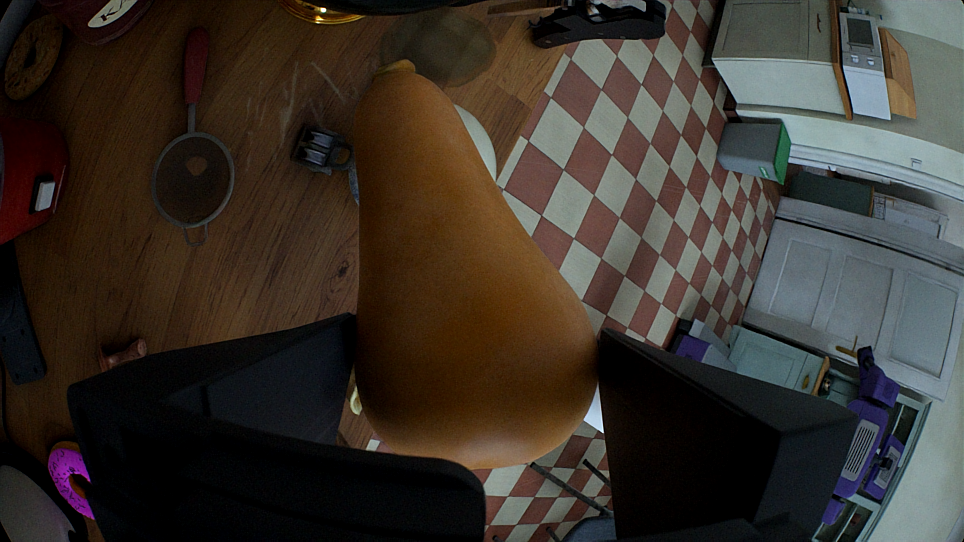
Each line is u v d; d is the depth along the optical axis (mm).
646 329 2213
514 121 443
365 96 116
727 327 2845
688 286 2362
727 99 2210
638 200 1937
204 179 296
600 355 118
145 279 281
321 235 366
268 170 326
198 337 320
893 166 1442
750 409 52
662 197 2036
